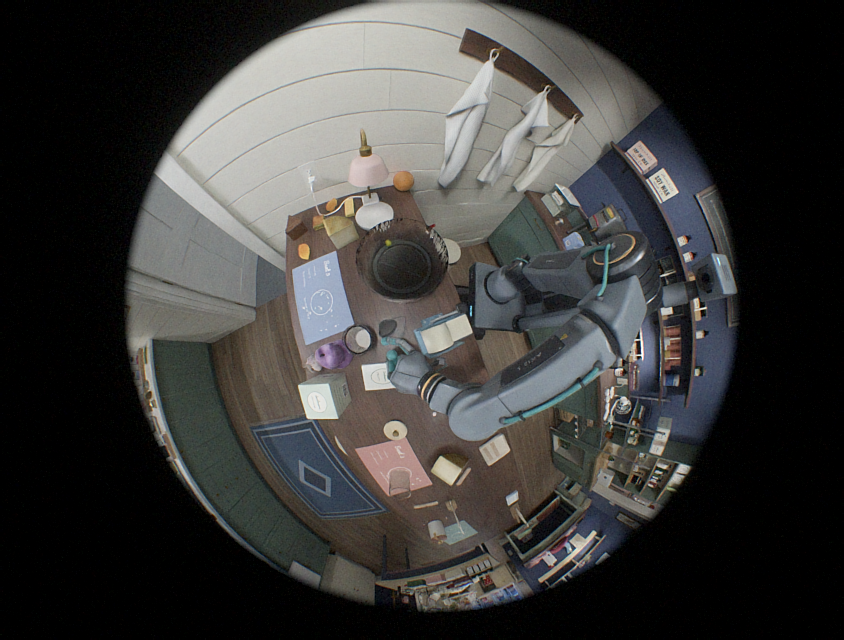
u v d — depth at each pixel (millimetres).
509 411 147
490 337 1538
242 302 847
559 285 261
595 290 129
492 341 1534
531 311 635
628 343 79
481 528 299
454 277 1589
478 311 613
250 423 719
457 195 834
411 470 372
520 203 1062
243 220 308
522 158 582
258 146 141
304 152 266
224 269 633
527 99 225
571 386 112
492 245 1639
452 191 785
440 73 152
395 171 533
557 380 120
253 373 900
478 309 614
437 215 986
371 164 294
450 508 324
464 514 331
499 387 168
